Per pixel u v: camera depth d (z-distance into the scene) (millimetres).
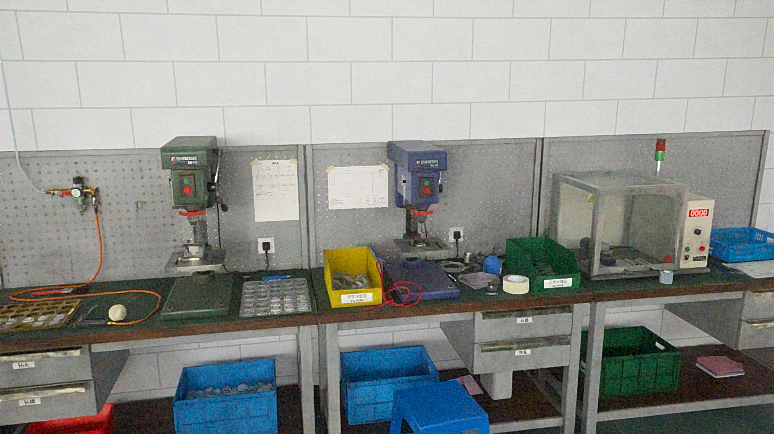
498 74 2939
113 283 2765
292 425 2730
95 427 2710
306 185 2893
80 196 2641
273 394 2617
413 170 2464
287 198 2856
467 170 2992
